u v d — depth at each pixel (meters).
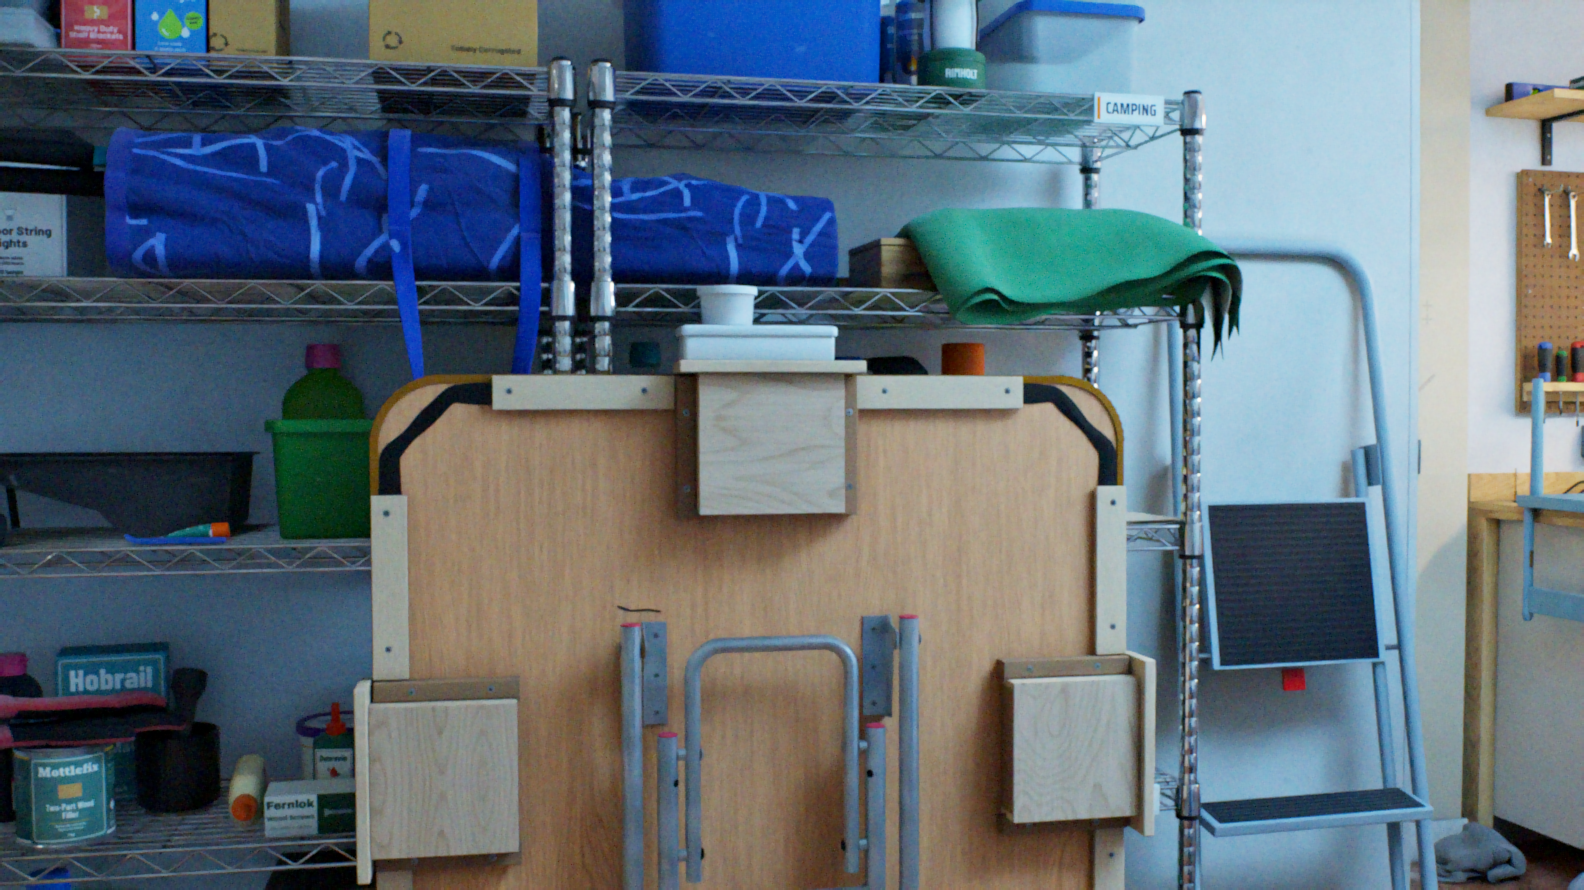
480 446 1.691
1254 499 2.392
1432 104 3.451
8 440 1.966
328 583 2.067
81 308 1.982
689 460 1.712
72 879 1.644
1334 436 2.421
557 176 1.734
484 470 1.693
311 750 1.901
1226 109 2.359
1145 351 2.340
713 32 1.835
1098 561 1.826
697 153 2.166
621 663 1.679
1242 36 2.361
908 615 1.743
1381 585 2.451
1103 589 1.828
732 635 1.753
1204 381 2.365
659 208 1.788
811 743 1.774
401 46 1.721
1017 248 1.870
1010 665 1.793
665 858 1.687
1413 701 2.319
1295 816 2.213
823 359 1.726
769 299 1.995
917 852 1.747
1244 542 2.294
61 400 1.980
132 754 1.871
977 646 1.811
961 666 1.808
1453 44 3.460
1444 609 3.501
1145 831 1.791
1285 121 2.383
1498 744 3.521
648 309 1.771
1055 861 1.838
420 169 1.711
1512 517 3.408
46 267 1.710
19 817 1.665
